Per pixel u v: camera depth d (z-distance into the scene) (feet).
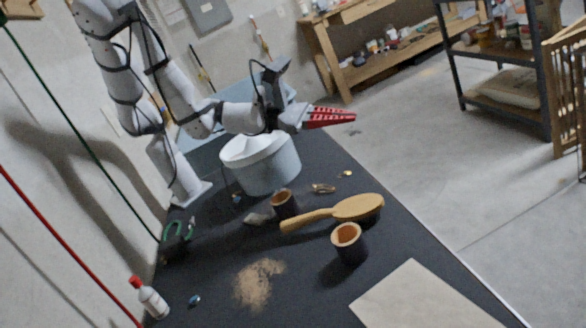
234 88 7.016
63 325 1.745
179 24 11.295
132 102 2.863
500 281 4.068
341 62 12.162
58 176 2.356
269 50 12.167
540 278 3.848
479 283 1.501
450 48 7.292
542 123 5.635
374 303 1.660
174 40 11.432
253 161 2.888
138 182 3.636
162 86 2.433
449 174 6.247
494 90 6.689
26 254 1.746
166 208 4.037
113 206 2.901
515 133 6.377
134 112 3.256
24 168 2.049
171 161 3.476
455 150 6.782
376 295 1.696
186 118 2.553
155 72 2.384
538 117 5.823
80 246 2.225
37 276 1.745
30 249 1.791
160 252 2.706
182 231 3.151
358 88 11.966
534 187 5.066
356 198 2.285
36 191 2.062
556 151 5.240
